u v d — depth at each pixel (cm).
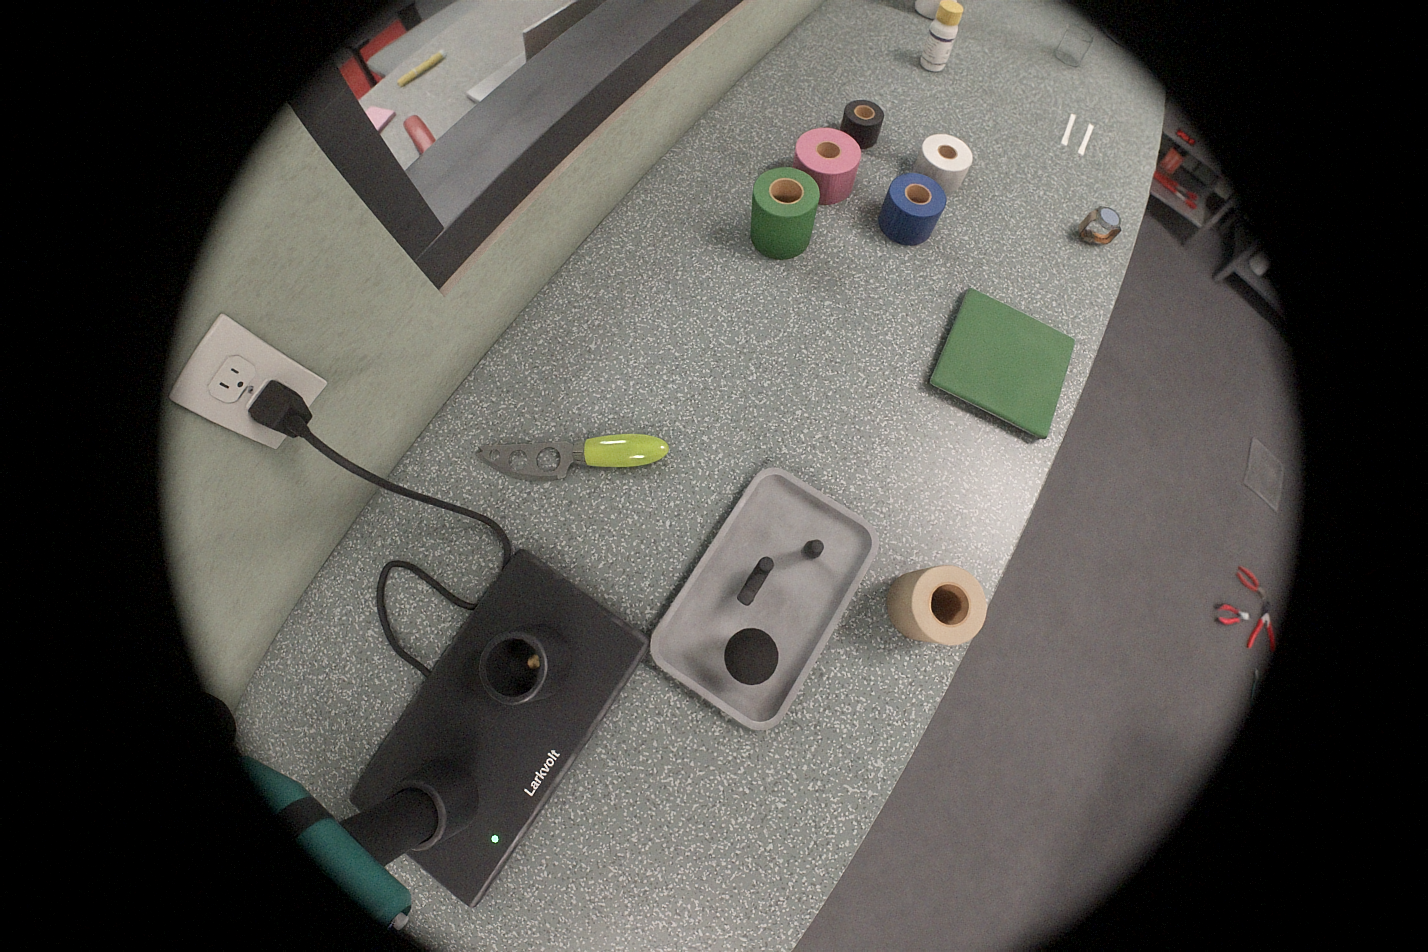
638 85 52.9
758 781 43.4
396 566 48.0
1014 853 116.1
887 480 51.1
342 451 44.0
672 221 60.1
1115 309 161.4
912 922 111.7
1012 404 51.7
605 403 53.4
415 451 51.8
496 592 46.1
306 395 37.0
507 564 47.0
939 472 51.4
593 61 48.8
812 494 48.7
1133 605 133.9
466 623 45.4
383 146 33.1
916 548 49.2
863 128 60.5
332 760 43.0
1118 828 116.5
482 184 43.9
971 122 65.8
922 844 117.4
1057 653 130.5
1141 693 126.9
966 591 41.2
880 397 53.7
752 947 39.2
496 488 50.7
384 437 48.1
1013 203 61.6
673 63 54.8
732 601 47.4
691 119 63.9
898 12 73.4
